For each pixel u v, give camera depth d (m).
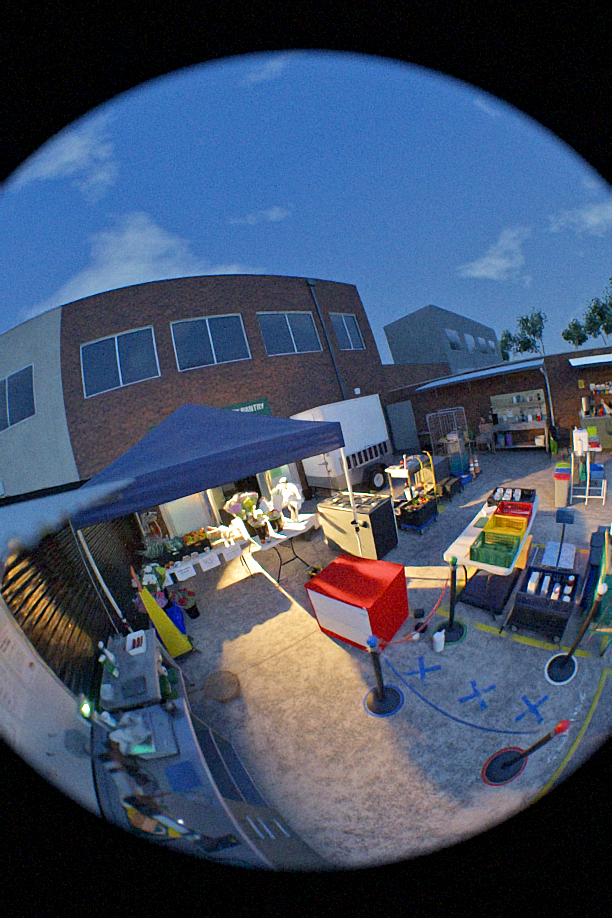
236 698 1.598
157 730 0.616
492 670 1.174
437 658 1.581
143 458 2.267
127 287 4.772
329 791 0.596
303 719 1.331
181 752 0.539
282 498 3.780
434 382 7.531
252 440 2.587
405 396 9.132
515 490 2.368
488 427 6.636
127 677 1.076
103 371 4.805
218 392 6.335
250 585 3.706
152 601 2.154
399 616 2.102
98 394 4.698
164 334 5.499
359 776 0.693
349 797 0.515
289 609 2.935
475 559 1.750
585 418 3.484
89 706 0.477
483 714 0.831
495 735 0.592
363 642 1.933
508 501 2.247
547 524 2.513
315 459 6.616
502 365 5.605
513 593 1.841
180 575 3.245
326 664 1.926
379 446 6.624
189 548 3.496
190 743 0.613
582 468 2.854
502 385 5.822
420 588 2.612
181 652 2.161
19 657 0.343
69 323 4.000
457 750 0.639
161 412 5.577
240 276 6.511
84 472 4.537
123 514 1.825
